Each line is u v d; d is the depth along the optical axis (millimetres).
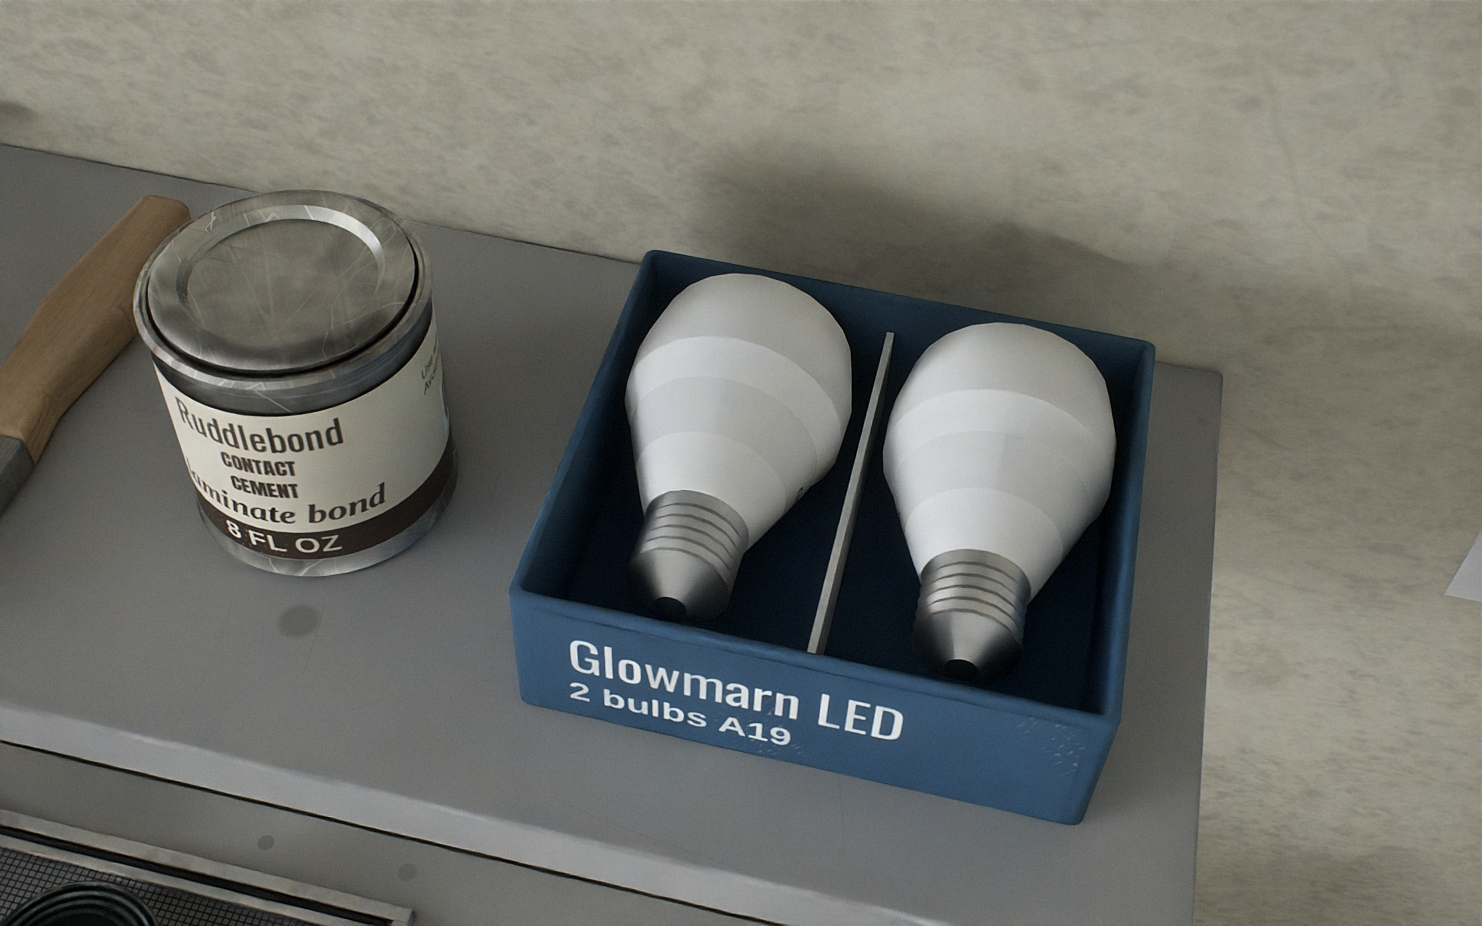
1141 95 434
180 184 536
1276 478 525
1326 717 609
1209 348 492
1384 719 602
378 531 428
